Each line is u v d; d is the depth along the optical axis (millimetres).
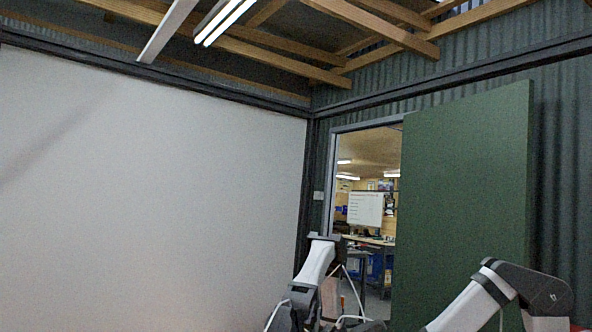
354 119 3185
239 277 1366
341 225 12587
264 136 1444
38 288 1036
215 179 1329
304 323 794
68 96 1092
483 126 1960
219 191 1336
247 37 2782
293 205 1505
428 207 2257
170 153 1246
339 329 1097
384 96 1191
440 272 2105
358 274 6491
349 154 8201
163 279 1220
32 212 1035
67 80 1092
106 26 2801
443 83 1007
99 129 1133
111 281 1136
